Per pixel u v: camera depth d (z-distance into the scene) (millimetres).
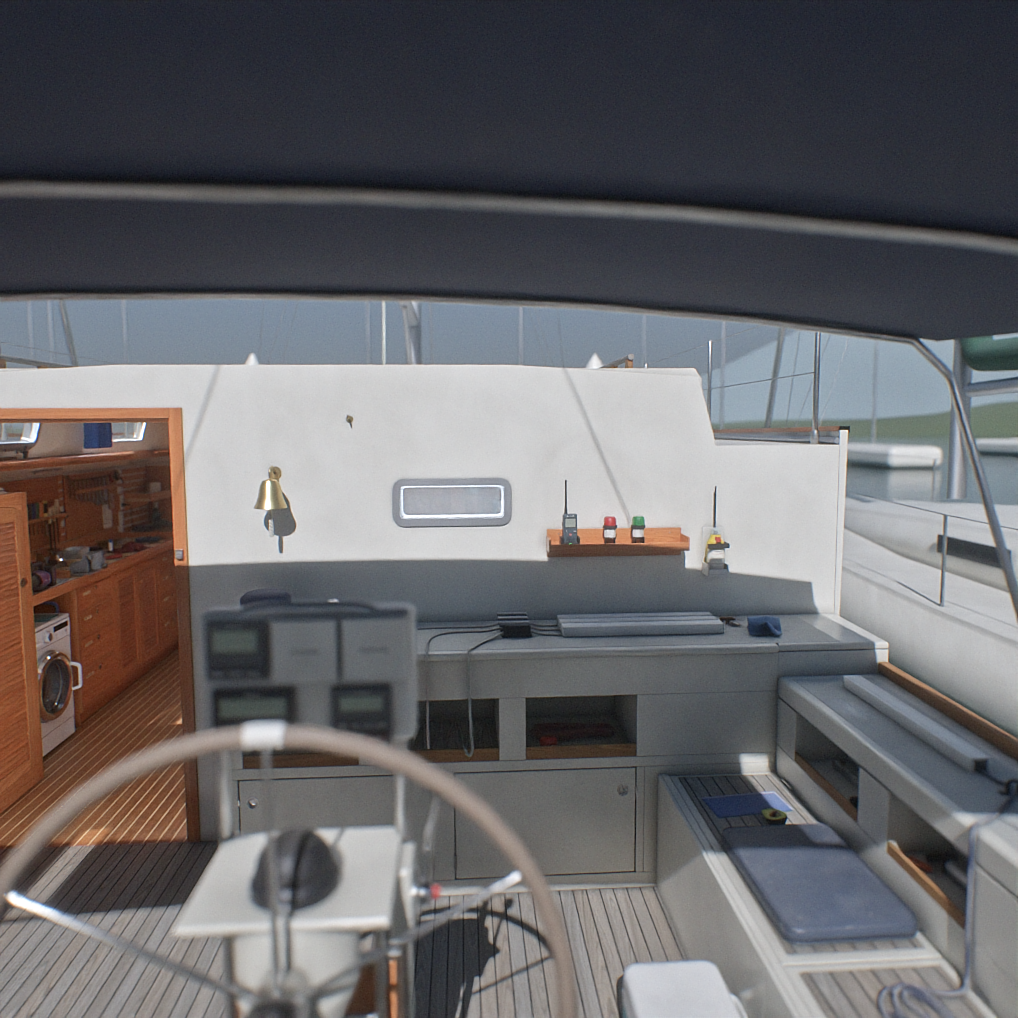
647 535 3269
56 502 5102
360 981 1522
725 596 3328
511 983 2425
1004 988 1689
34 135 928
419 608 3245
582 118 839
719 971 2204
